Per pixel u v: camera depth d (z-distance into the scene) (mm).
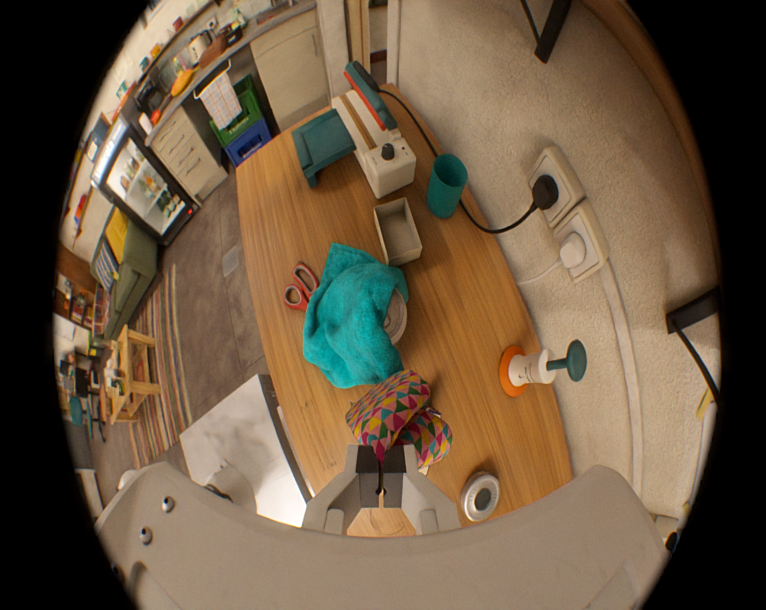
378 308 253
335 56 1146
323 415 395
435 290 441
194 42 514
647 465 139
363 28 999
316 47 1066
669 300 102
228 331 1260
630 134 100
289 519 438
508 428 394
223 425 473
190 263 1347
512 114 301
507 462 381
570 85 159
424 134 510
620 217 172
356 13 885
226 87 822
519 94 261
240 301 1298
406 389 134
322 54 1140
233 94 901
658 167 71
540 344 473
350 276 333
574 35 99
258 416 484
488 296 442
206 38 625
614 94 95
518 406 402
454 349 422
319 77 1297
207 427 467
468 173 518
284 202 473
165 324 1241
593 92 128
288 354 413
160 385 1142
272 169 494
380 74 1737
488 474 355
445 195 403
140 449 980
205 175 1262
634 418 184
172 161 903
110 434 884
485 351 422
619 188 156
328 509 61
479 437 392
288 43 922
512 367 391
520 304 441
